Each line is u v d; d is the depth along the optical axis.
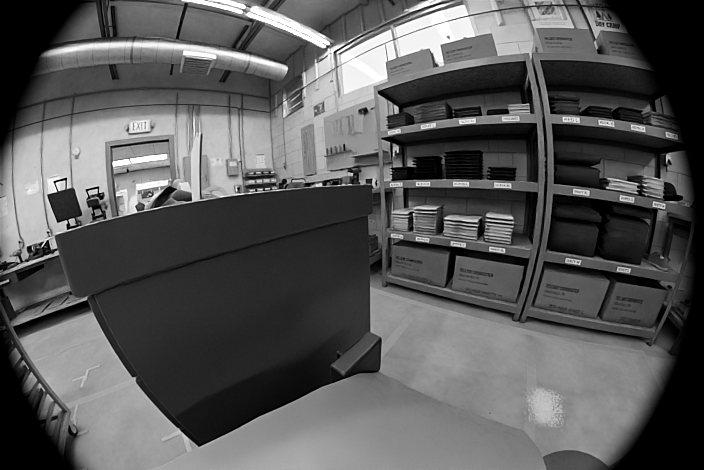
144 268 0.124
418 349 1.009
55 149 0.749
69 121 0.809
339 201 0.306
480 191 1.444
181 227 0.148
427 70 1.034
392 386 0.221
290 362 0.279
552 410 0.396
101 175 1.405
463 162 1.138
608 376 0.337
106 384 0.508
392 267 1.737
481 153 1.170
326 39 1.837
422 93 1.403
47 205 0.796
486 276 1.182
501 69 0.808
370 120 1.916
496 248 1.069
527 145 1.064
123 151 2.851
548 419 0.371
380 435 0.118
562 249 0.787
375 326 1.263
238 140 2.926
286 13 1.502
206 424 0.168
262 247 0.228
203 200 0.161
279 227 0.232
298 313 0.283
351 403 0.158
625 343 0.399
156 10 0.719
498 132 1.140
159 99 1.772
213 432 0.174
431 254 1.449
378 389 0.197
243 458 0.080
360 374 0.228
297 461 0.086
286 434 0.108
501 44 0.873
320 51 2.117
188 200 0.280
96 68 0.829
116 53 0.677
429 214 1.419
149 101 1.667
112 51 0.626
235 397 0.206
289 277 0.264
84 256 0.079
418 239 1.456
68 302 0.869
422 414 0.154
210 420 0.173
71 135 0.899
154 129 1.859
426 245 1.602
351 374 0.221
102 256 0.093
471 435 0.116
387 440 0.113
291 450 0.094
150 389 0.122
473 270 1.241
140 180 4.843
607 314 0.553
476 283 1.241
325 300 0.324
